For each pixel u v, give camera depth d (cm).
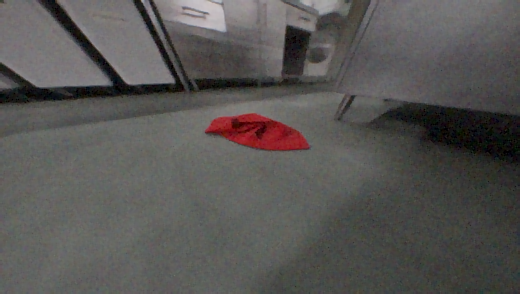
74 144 32.4
